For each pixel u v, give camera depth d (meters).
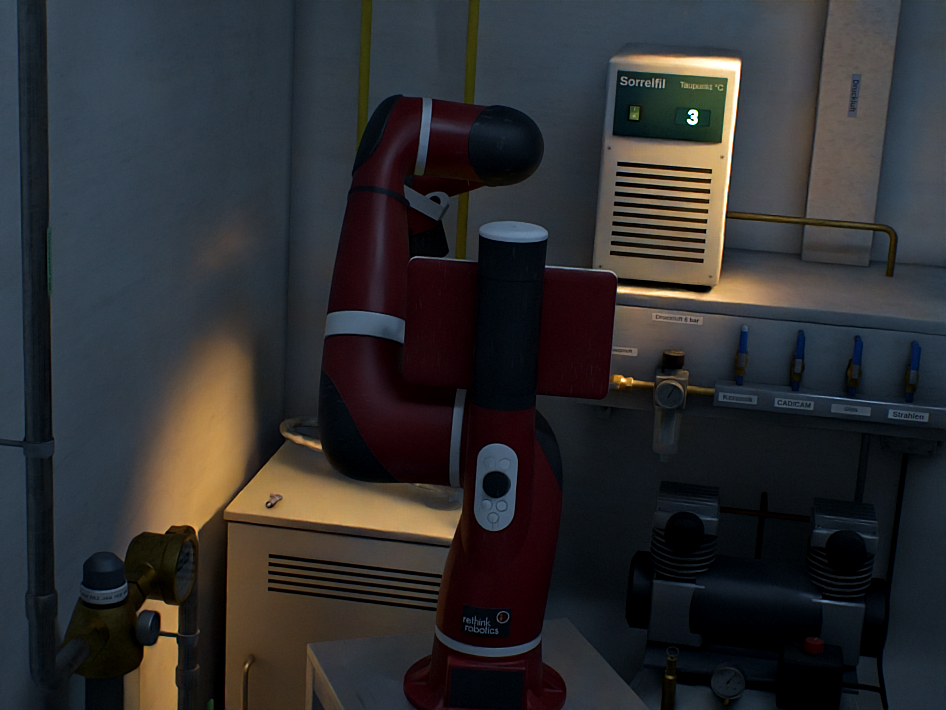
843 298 2.491
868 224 2.643
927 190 2.735
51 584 1.762
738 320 2.439
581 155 2.819
